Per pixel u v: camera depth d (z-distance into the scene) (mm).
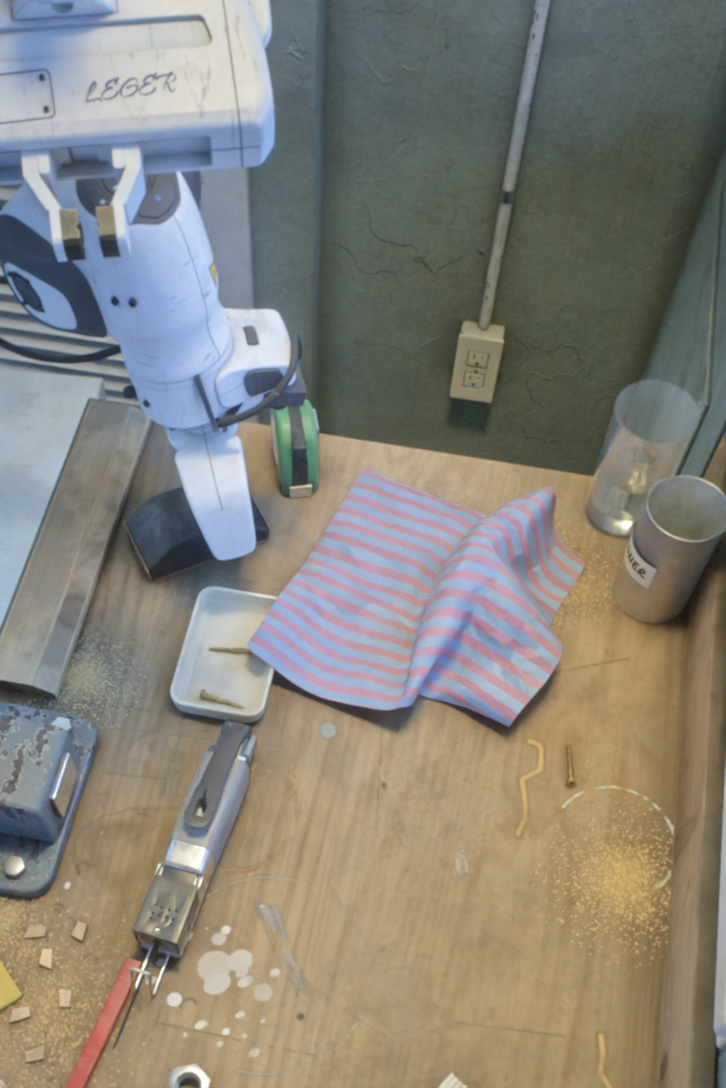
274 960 841
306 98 1316
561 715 935
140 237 700
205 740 921
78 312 770
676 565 902
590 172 1395
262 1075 805
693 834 832
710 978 765
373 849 881
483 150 1396
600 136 1353
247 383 828
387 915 858
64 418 1313
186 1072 789
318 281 1589
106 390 1823
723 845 660
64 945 845
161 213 698
